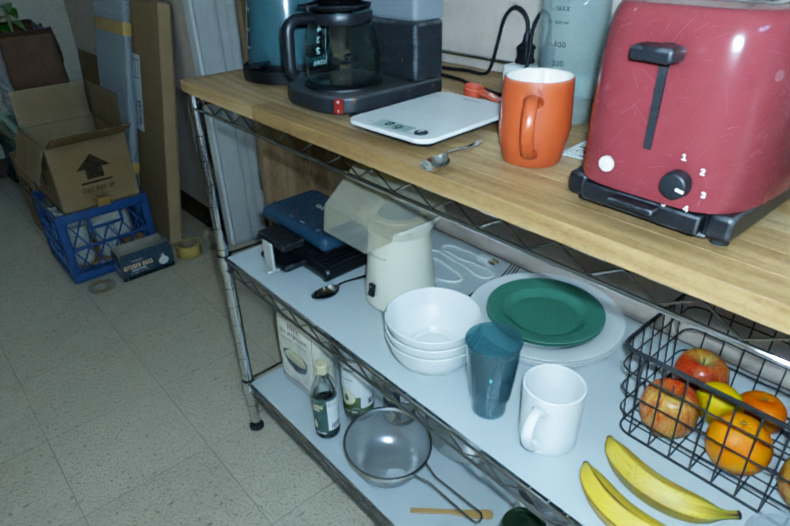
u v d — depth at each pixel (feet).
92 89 7.229
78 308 6.765
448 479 3.931
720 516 2.226
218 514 4.345
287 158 7.870
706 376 2.711
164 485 4.583
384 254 3.352
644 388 2.826
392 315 3.073
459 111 2.654
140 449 4.906
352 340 3.342
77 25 9.988
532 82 2.015
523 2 3.388
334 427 4.222
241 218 7.924
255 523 4.272
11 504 4.463
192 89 3.524
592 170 1.802
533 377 2.645
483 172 2.162
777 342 2.973
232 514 4.342
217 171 7.514
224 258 4.210
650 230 1.732
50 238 7.504
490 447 2.639
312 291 3.799
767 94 1.437
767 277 1.493
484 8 3.606
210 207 4.024
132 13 7.393
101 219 7.564
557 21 2.378
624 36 1.594
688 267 1.545
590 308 3.320
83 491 4.551
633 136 1.650
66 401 5.429
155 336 6.266
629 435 2.667
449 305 3.183
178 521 4.301
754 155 1.514
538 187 2.029
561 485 2.453
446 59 3.984
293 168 7.990
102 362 5.908
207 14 6.642
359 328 3.439
